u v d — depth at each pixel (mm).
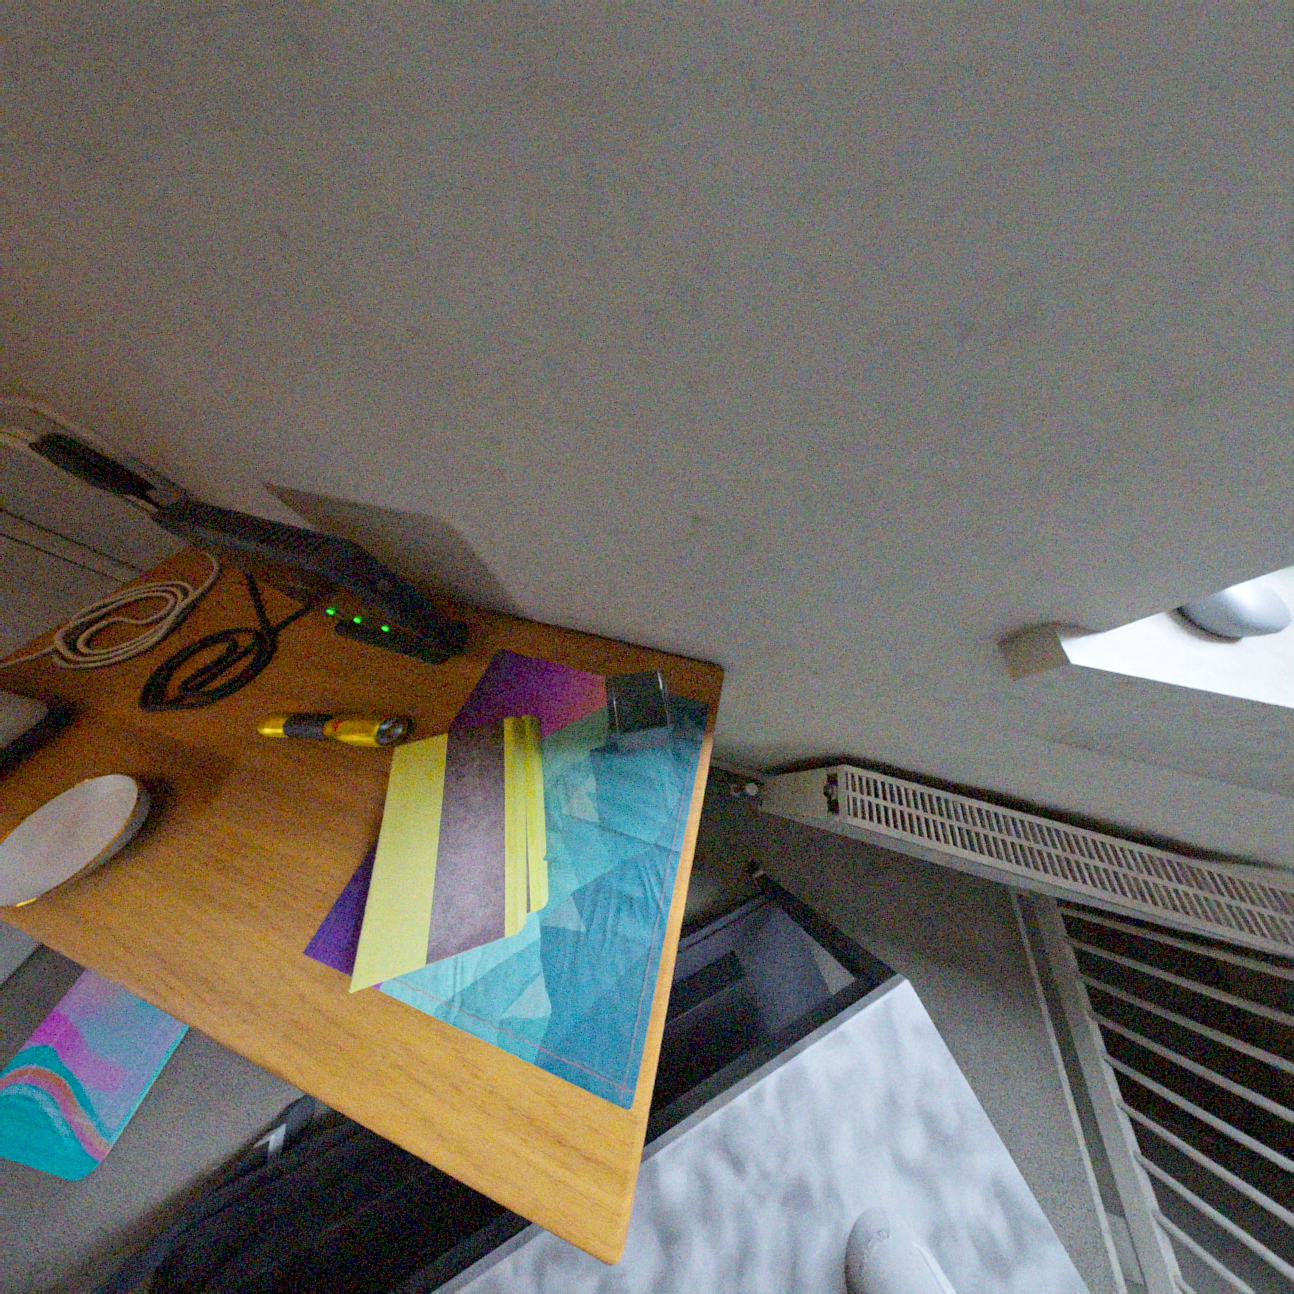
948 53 59
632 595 258
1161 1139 1199
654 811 250
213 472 269
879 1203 260
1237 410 87
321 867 232
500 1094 174
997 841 420
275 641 344
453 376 139
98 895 224
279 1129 584
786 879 846
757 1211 259
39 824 236
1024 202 70
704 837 901
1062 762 311
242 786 263
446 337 126
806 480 137
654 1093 460
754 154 73
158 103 92
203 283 133
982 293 82
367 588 223
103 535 576
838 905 816
